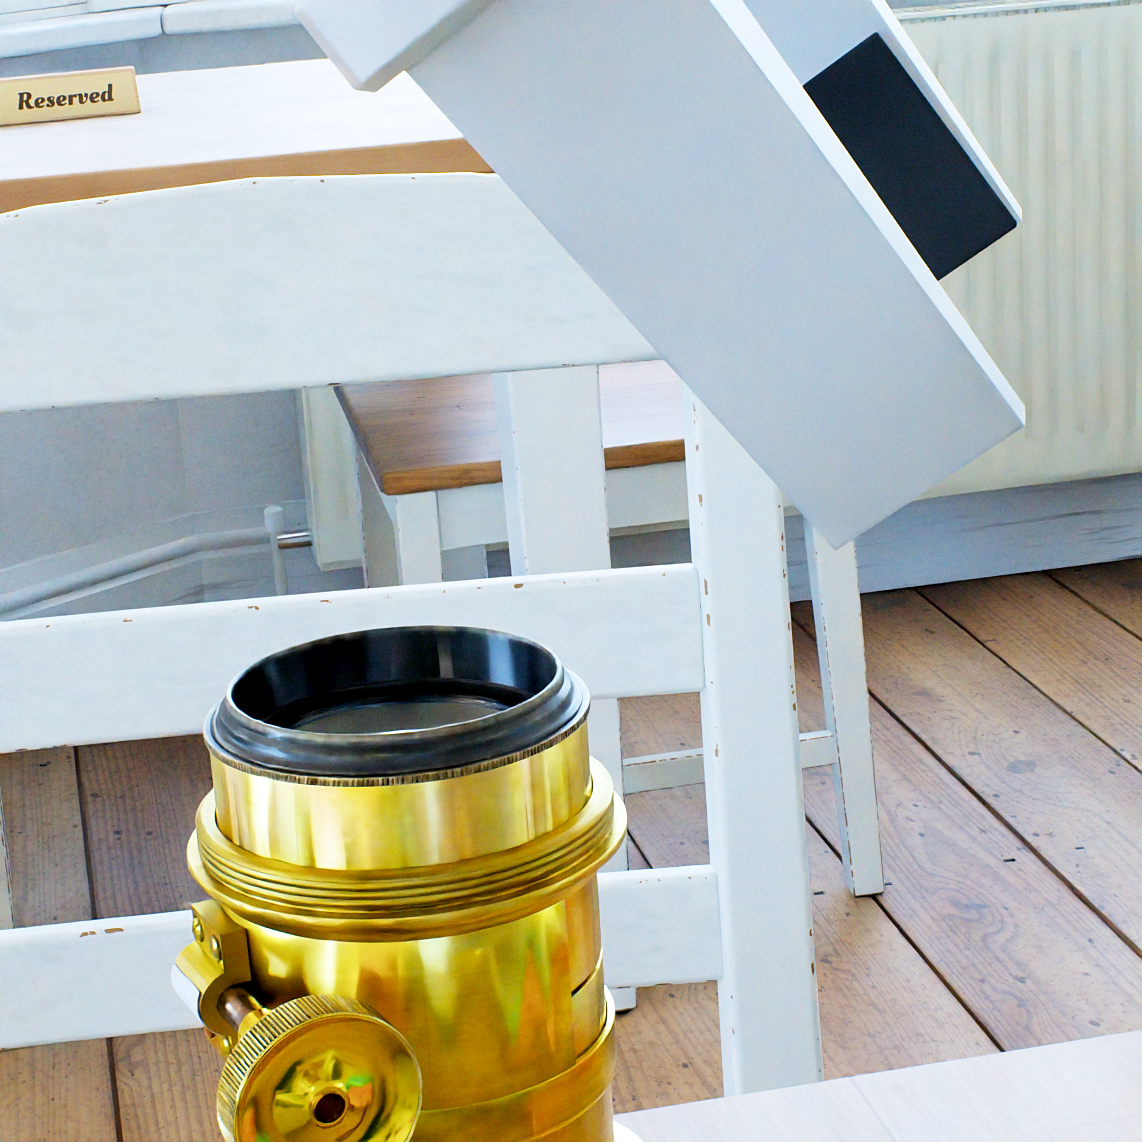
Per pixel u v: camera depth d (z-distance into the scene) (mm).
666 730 2875
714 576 976
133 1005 995
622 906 1002
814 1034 1004
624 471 2259
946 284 3115
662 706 2950
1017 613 3185
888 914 2390
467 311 965
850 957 2299
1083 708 2857
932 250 353
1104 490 3329
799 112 255
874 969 2273
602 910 1002
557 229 259
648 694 992
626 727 2892
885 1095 513
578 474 2081
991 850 2503
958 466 268
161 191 952
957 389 264
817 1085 519
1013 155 3084
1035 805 2602
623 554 3217
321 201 955
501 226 961
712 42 249
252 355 962
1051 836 2526
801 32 348
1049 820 2564
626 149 255
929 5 3138
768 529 975
